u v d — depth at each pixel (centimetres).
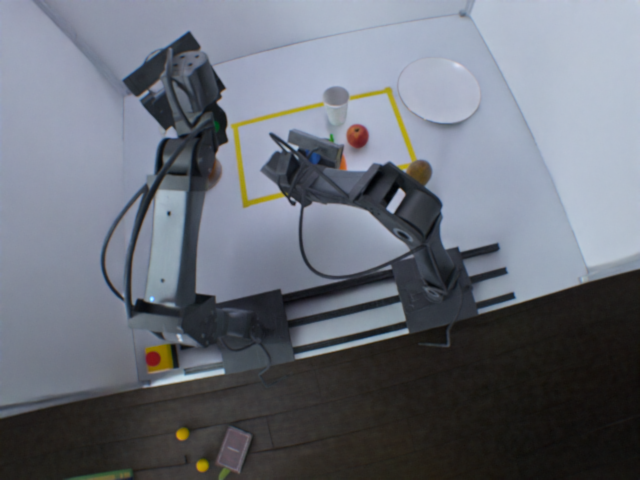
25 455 171.3
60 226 74.4
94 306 80.8
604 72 67.2
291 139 77.3
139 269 99.2
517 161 98.0
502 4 93.9
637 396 154.2
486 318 171.1
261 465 162.4
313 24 108.7
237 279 96.1
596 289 169.1
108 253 91.8
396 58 110.3
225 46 109.3
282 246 97.3
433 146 101.2
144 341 93.9
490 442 156.2
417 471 156.0
